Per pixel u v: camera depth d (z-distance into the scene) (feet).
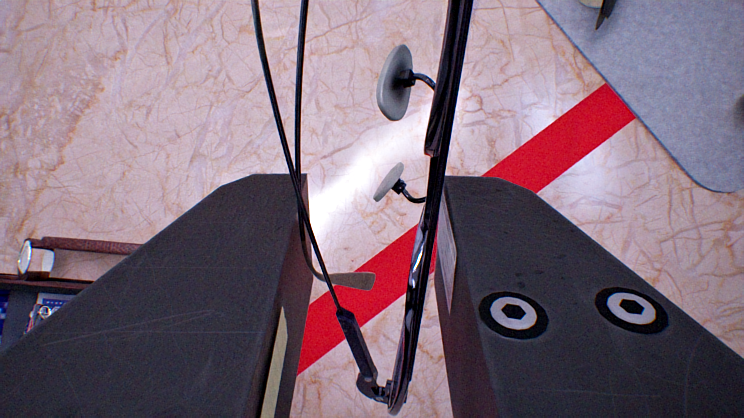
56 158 1.183
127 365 0.186
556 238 0.255
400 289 1.132
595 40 1.202
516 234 0.258
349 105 1.197
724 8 1.211
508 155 1.175
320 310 1.126
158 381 0.179
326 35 1.223
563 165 1.170
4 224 1.162
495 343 0.194
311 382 1.104
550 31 1.219
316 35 1.223
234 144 1.185
